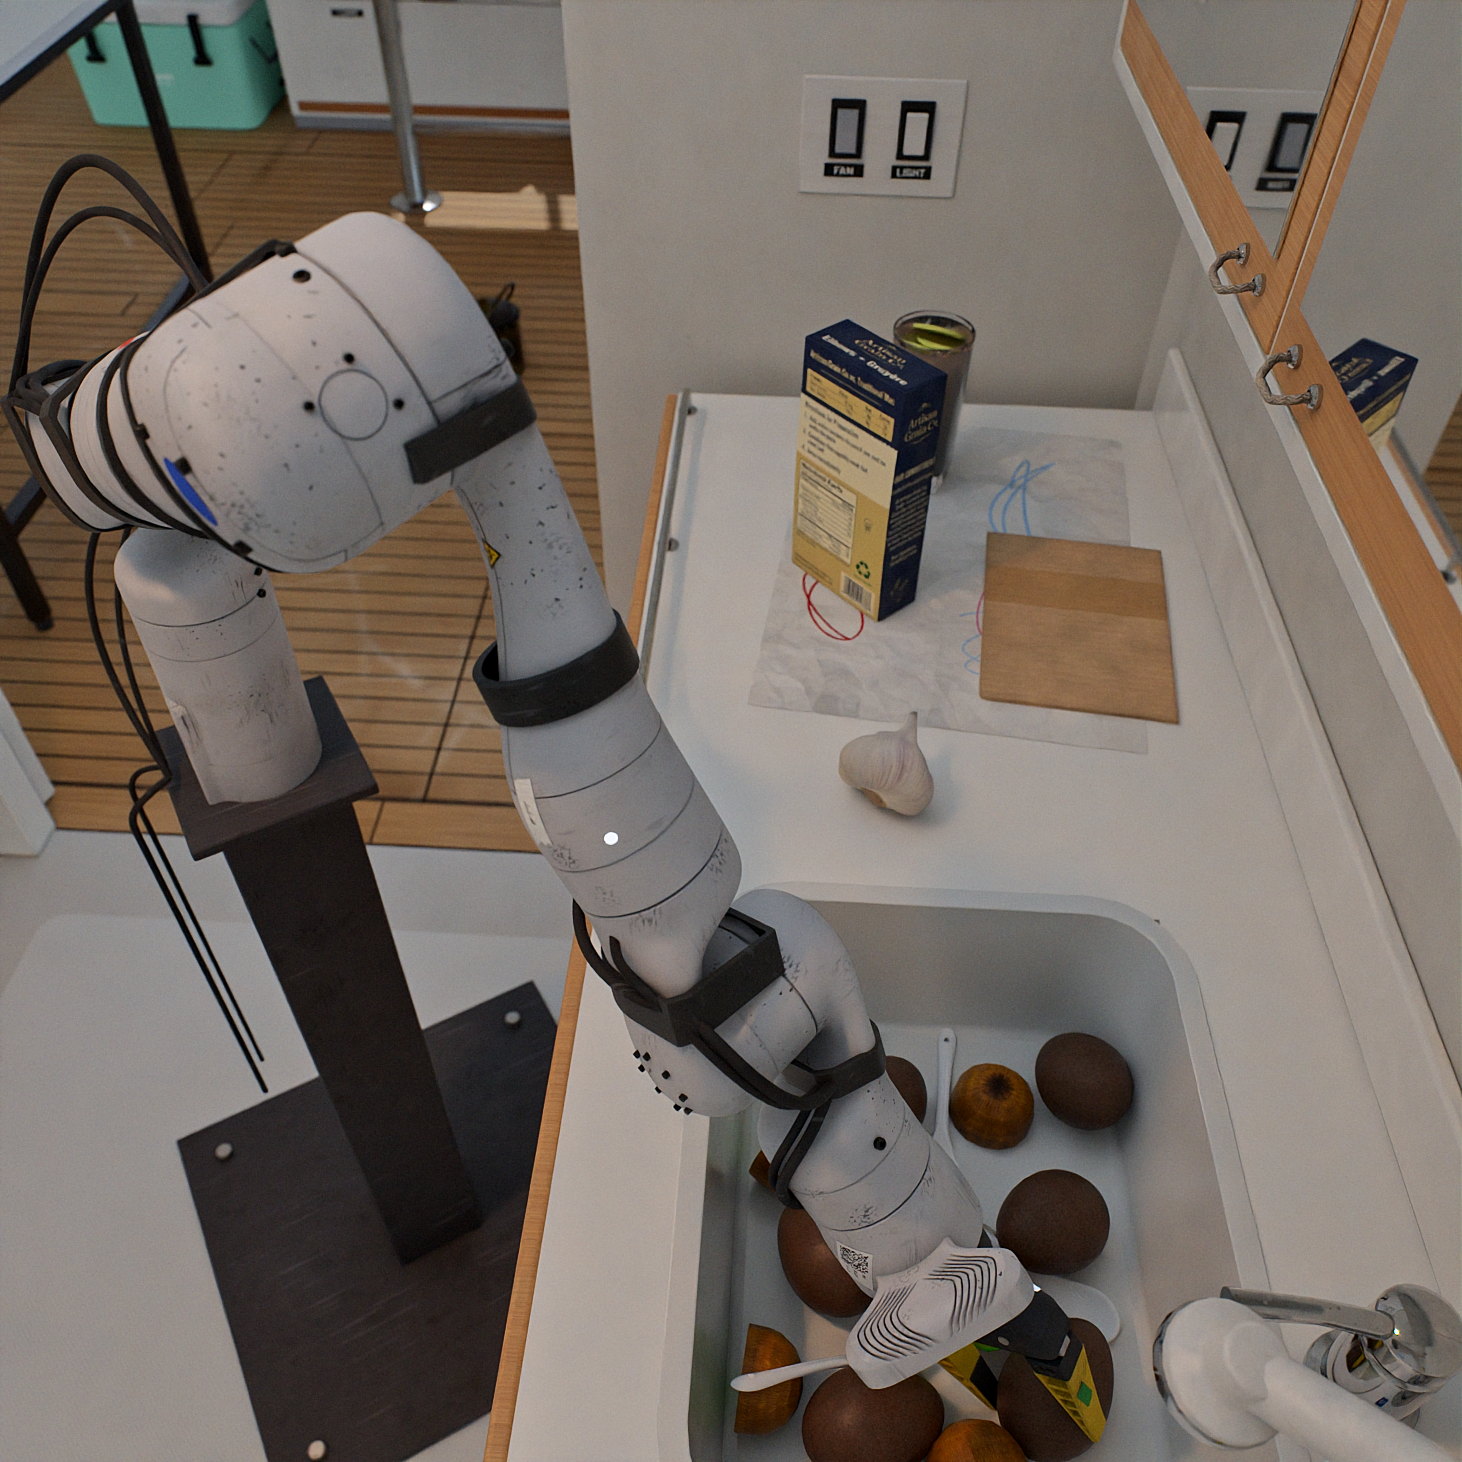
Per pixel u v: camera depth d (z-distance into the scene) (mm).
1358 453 526
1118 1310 770
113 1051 1714
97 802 2024
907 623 1034
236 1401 1413
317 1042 1157
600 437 1362
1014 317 1241
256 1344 1443
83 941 1837
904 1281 601
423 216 3539
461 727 2151
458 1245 1524
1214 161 726
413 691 2211
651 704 503
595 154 1152
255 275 400
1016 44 1069
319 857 1011
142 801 940
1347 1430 437
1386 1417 439
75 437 605
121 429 485
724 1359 732
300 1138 1617
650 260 1220
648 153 1148
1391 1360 571
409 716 2168
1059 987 873
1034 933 844
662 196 1175
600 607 470
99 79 3848
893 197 1165
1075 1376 642
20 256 3342
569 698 469
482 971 1810
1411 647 475
